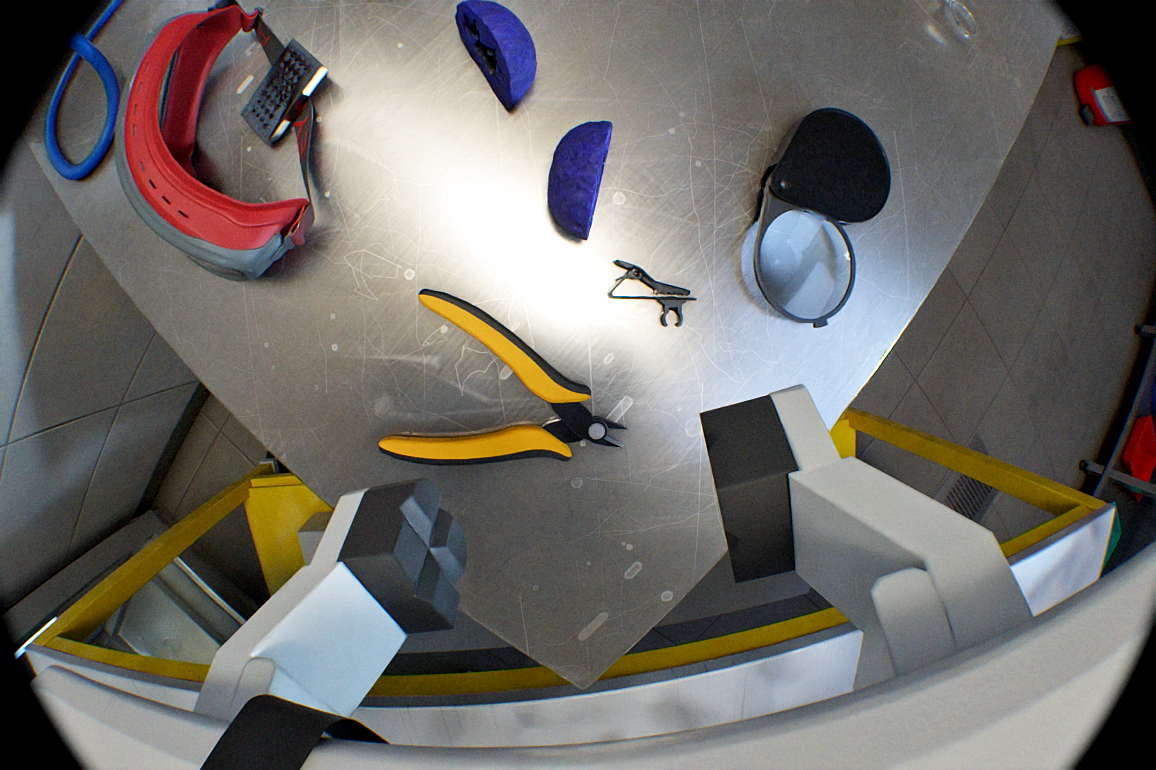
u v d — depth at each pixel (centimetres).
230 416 110.4
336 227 25.9
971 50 27.6
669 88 26.5
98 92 21.8
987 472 62.4
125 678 30.4
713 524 30.4
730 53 26.4
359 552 7.0
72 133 21.9
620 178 27.0
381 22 24.2
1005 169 121.3
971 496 135.1
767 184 26.6
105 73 19.1
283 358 26.6
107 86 19.9
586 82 26.0
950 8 25.4
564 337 28.0
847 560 5.4
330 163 25.3
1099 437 142.8
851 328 29.6
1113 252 132.0
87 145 22.4
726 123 27.1
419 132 25.6
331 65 24.3
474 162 26.1
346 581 6.9
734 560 6.6
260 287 25.8
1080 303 132.1
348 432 27.5
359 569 7.0
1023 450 136.3
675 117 26.8
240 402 26.6
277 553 94.3
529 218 26.9
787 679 35.5
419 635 89.0
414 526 7.8
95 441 66.0
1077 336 133.7
